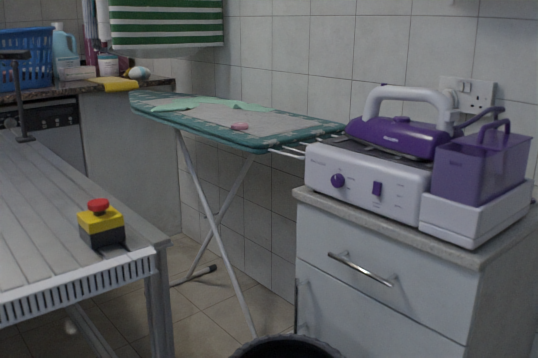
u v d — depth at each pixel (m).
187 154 1.819
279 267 2.033
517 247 0.889
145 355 1.711
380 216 0.954
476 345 0.880
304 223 1.118
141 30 1.695
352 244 1.010
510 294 0.939
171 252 2.467
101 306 2.003
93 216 0.871
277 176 1.905
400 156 0.940
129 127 2.313
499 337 0.971
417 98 0.929
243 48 1.895
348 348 1.094
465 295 0.823
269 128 1.372
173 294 2.092
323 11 1.532
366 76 1.456
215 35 1.907
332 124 1.434
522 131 1.129
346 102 1.540
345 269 1.044
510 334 1.025
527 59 1.080
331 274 1.084
